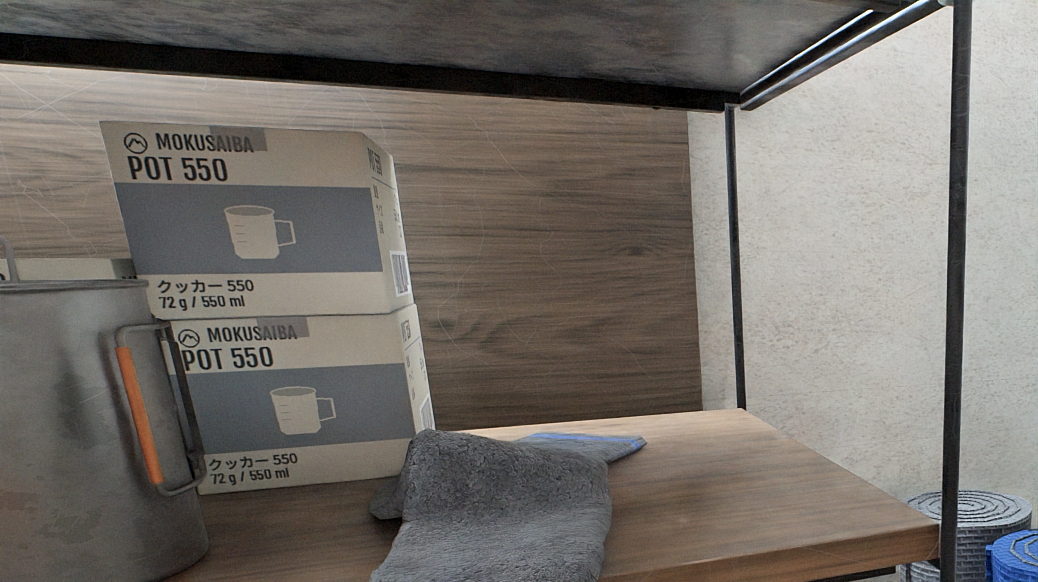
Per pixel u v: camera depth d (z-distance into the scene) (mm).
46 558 260
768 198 716
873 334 800
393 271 442
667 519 376
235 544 334
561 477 356
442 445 328
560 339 655
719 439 543
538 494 350
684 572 323
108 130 348
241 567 309
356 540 341
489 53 446
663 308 687
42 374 252
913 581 751
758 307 739
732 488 428
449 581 281
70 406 259
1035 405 918
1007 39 780
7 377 245
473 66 475
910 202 780
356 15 371
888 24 431
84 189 493
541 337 647
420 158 575
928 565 729
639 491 420
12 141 472
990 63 779
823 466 475
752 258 724
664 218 667
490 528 334
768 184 713
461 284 610
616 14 377
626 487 427
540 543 314
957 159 321
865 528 367
